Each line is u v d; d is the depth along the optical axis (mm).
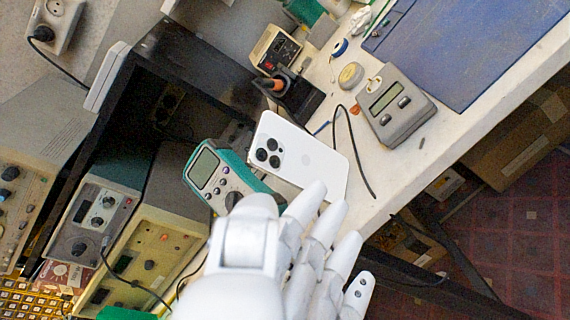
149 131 971
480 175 891
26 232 648
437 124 316
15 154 562
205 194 488
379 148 370
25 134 609
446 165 307
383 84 377
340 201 170
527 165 908
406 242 954
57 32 731
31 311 1133
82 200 601
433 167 305
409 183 312
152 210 624
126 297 765
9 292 1062
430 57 365
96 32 788
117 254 650
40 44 738
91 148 587
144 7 776
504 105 276
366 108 384
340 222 164
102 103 544
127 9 771
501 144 838
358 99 408
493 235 918
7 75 807
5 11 728
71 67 824
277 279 119
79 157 594
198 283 50
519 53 274
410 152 328
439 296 536
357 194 365
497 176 908
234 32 849
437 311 950
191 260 717
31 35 724
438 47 361
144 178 691
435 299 540
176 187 726
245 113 611
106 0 753
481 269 904
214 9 807
